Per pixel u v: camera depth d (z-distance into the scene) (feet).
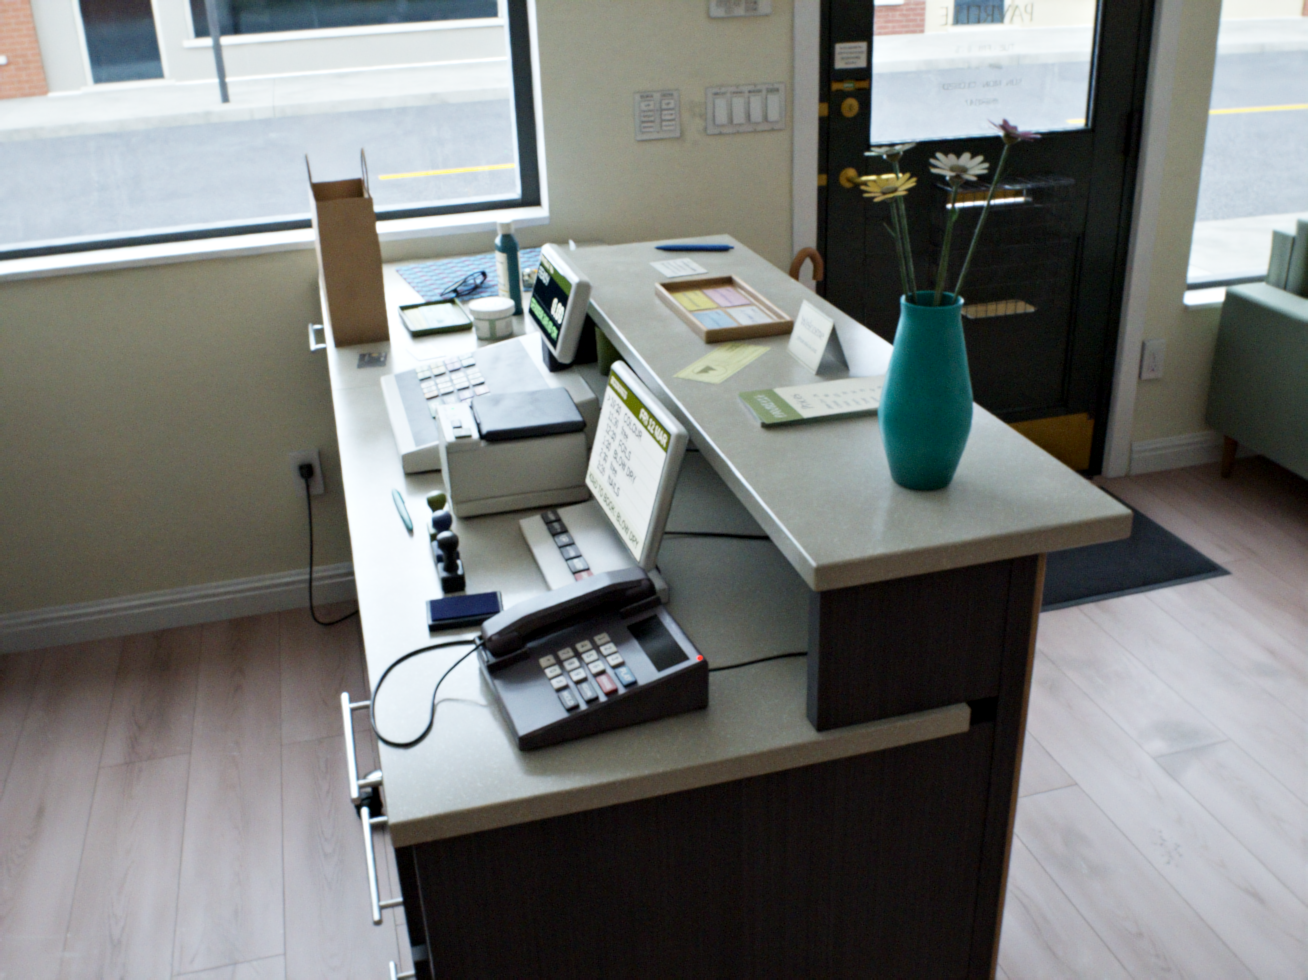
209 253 9.489
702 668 4.112
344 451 6.358
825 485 4.217
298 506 10.571
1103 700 9.205
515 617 4.345
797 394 4.924
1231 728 8.821
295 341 10.008
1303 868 7.501
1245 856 7.626
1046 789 8.307
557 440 5.521
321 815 8.336
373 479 6.025
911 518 3.969
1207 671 9.488
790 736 4.044
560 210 10.156
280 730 9.239
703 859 4.141
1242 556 11.116
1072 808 8.120
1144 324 12.069
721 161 10.347
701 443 4.706
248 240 9.694
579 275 6.149
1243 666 9.527
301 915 7.485
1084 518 3.925
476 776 3.912
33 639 10.361
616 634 4.346
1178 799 8.149
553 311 6.369
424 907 3.917
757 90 10.162
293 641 10.388
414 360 7.630
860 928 4.476
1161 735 8.786
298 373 10.118
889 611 3.932
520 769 3.937
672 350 5.561
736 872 4.204
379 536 5.465
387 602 4.933
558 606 4.359
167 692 9.745
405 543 5.394
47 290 9.344
